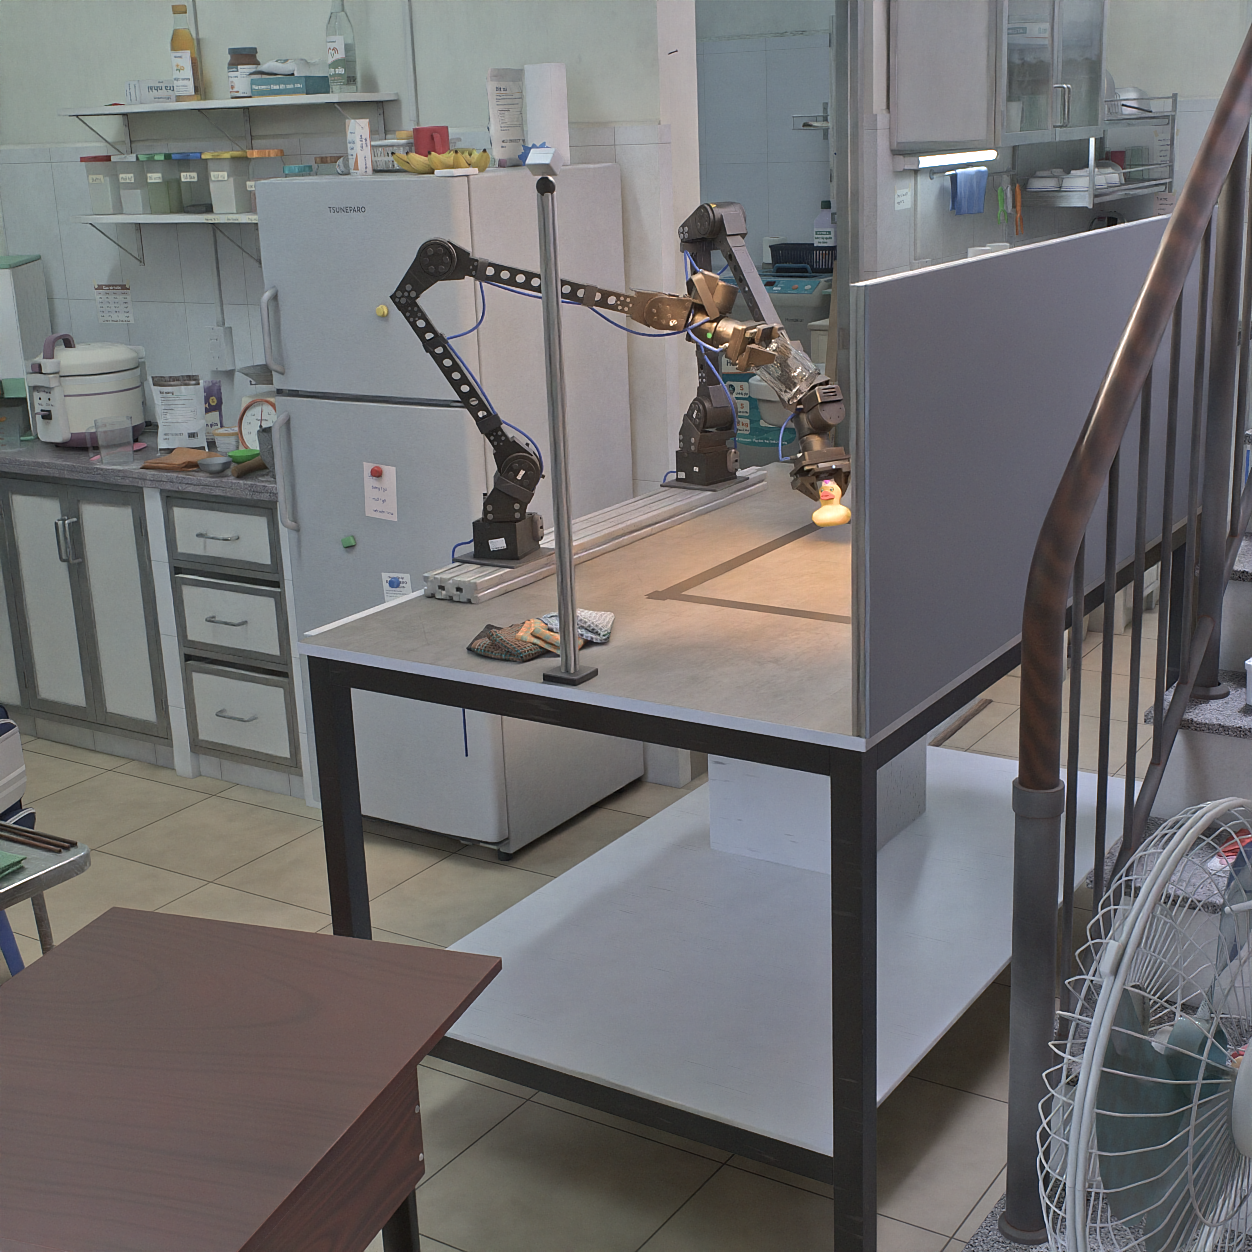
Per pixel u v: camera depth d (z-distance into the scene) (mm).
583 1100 2753
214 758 4698
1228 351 2700
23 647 4985
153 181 4745
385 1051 1793
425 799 4082
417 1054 1791
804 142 7351
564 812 4229
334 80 4372
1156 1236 1435
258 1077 1754
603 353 4135
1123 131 6632
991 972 3002
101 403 4767
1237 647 2959
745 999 2944
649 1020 2889
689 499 3567
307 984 1940
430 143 3926
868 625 2248
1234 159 2622
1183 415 3325
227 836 4329
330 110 4595
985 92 4912
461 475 3788
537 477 3092
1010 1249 2363
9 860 3018
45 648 4945
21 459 4741
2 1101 1729
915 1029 2827
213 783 4685
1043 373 2668
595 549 3291
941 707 2528
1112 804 3694
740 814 3489
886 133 5073
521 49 4228
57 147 5173
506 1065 2828
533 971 3071
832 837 2373
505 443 3086
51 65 5117
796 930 3185
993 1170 2849
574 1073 2749
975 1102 3045
